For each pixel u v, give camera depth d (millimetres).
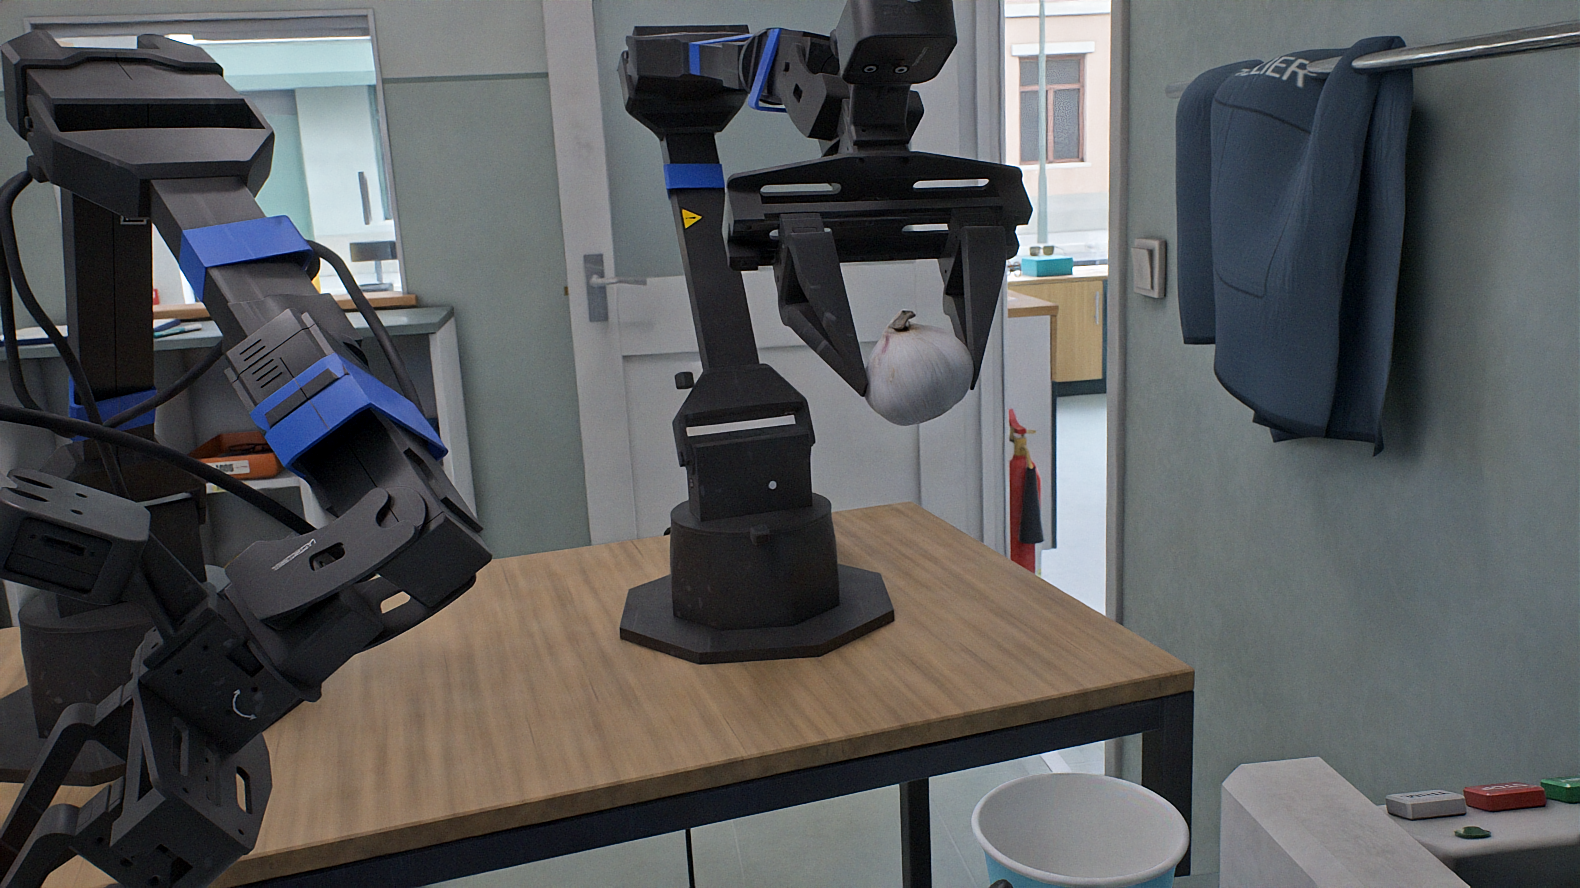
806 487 946
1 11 2624
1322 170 1219
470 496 2893
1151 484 1909
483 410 2947
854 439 2905
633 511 2896
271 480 2606
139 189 583
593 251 2759
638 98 962
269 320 538
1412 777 1319
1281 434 1477
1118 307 1949
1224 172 1350
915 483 2938
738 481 927
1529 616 1128
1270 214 1300
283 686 474
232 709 468
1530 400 1104
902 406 557
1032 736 796
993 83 2784
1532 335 1096
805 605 916
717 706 802
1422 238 1231
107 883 635
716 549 899
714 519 926
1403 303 1268
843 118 617
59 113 591
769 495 937
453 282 2874
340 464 493
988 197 620
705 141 994
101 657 770
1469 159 1157
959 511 2945
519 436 2973
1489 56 1015
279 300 547
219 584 835
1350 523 1392
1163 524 1878
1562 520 1079
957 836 2367
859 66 571
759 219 592
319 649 477
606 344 2806
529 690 842
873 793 2541
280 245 576
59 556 425
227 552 2904
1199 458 1743
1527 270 1095
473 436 2957
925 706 787
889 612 928
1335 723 1456
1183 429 1785
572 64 2670
